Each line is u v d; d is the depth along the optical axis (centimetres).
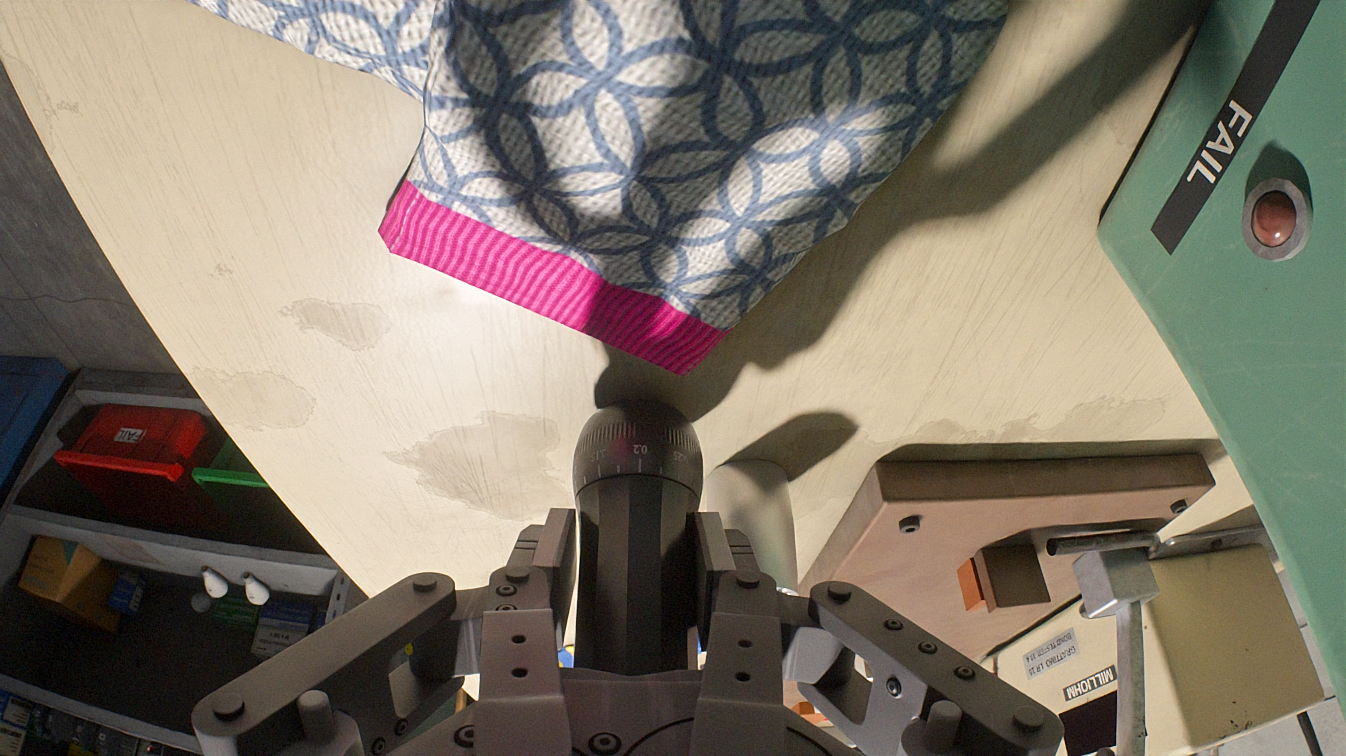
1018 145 12.2
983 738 7.9
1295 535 7.5
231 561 124.5
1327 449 7.1
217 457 142.7
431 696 10.9
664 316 15.1
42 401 142.0
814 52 9.4
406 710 10.3
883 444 21.0
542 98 9.9
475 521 25.1
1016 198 13.3
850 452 21.4
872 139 11.3
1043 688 38.0
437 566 29.1
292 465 21.9
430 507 24.2
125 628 139.8
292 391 18.4
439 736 7.6
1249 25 8.1
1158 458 22.4
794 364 17.7
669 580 14.5
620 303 14.7
